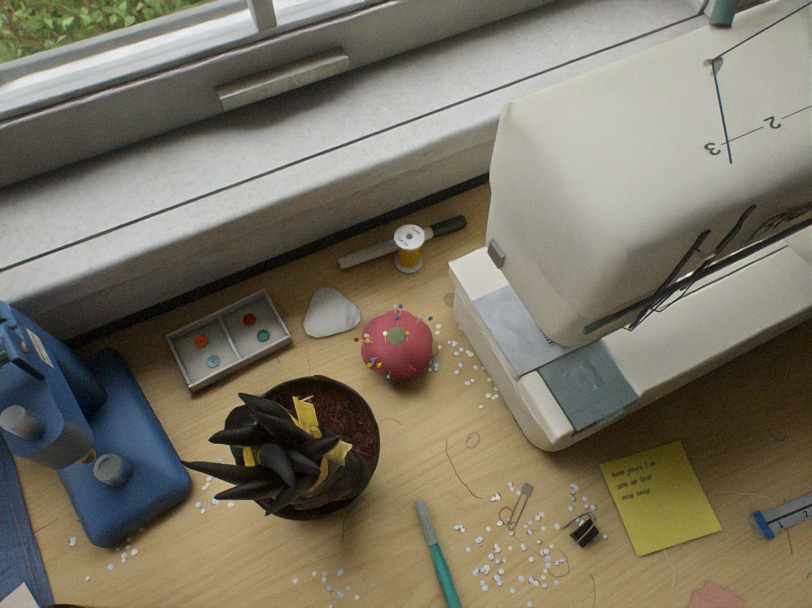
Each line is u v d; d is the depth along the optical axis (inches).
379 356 20.93
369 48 22.48
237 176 20.59
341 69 21.72
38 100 18.56
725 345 19.42
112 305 21.69
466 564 19.13
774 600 18.76
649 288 13.43
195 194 20.22
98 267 18.90
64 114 19.04
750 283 20.51
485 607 18.57
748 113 12.59
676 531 19.62
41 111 18.76
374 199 23.79
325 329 22.68
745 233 13.28
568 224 12.32
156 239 19.36
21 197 20.07
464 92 22.58
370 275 24.02
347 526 19.61
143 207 19.94
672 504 20.00
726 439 21.11
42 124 18.97
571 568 19.11
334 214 23.38
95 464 18.79
